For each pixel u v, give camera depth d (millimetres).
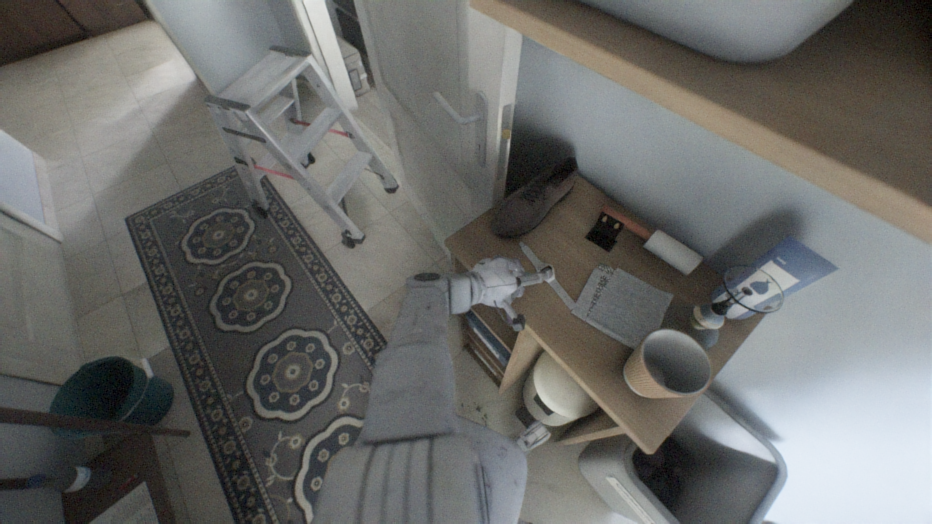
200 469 1311
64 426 956
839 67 293
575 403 1061
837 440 730
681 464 1089
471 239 770
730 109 268
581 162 858
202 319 1640
